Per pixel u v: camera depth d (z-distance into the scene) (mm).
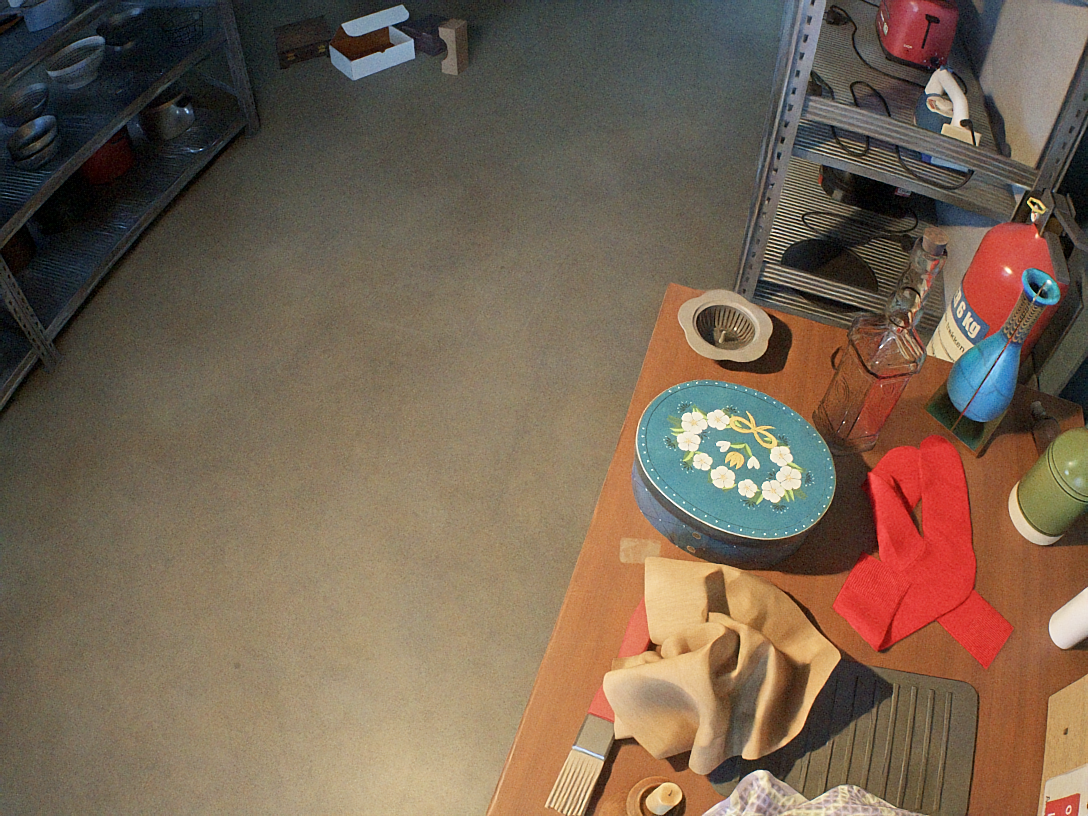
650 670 561
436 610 1587
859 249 1631
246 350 2027
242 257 2262
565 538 1695
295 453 1824
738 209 2405
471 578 1634
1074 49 922
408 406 1913
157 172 2384
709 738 547
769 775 559
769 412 728
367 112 2765
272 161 2581
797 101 1110
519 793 577
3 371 1833
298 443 1842
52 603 1541
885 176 1195
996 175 1071
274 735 1400
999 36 1329
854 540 720
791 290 1542
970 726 589
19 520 1673
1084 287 904
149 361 2004
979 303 954
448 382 1960
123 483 1757
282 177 2516
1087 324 879
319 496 1752
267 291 2167
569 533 1703
